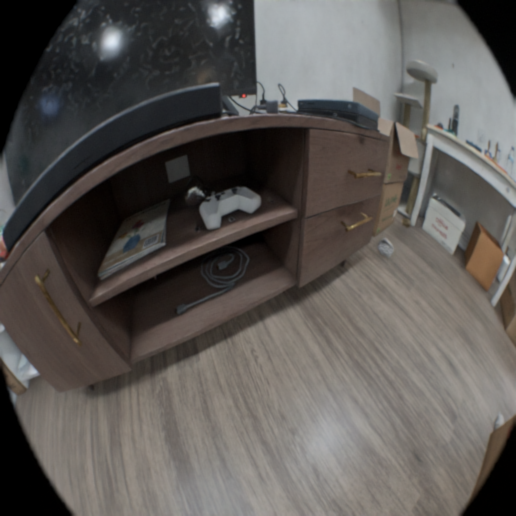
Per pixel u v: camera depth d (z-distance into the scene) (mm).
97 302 246
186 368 493
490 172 311
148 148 189
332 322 604
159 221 413
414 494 130
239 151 646
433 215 952
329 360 505
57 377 170
